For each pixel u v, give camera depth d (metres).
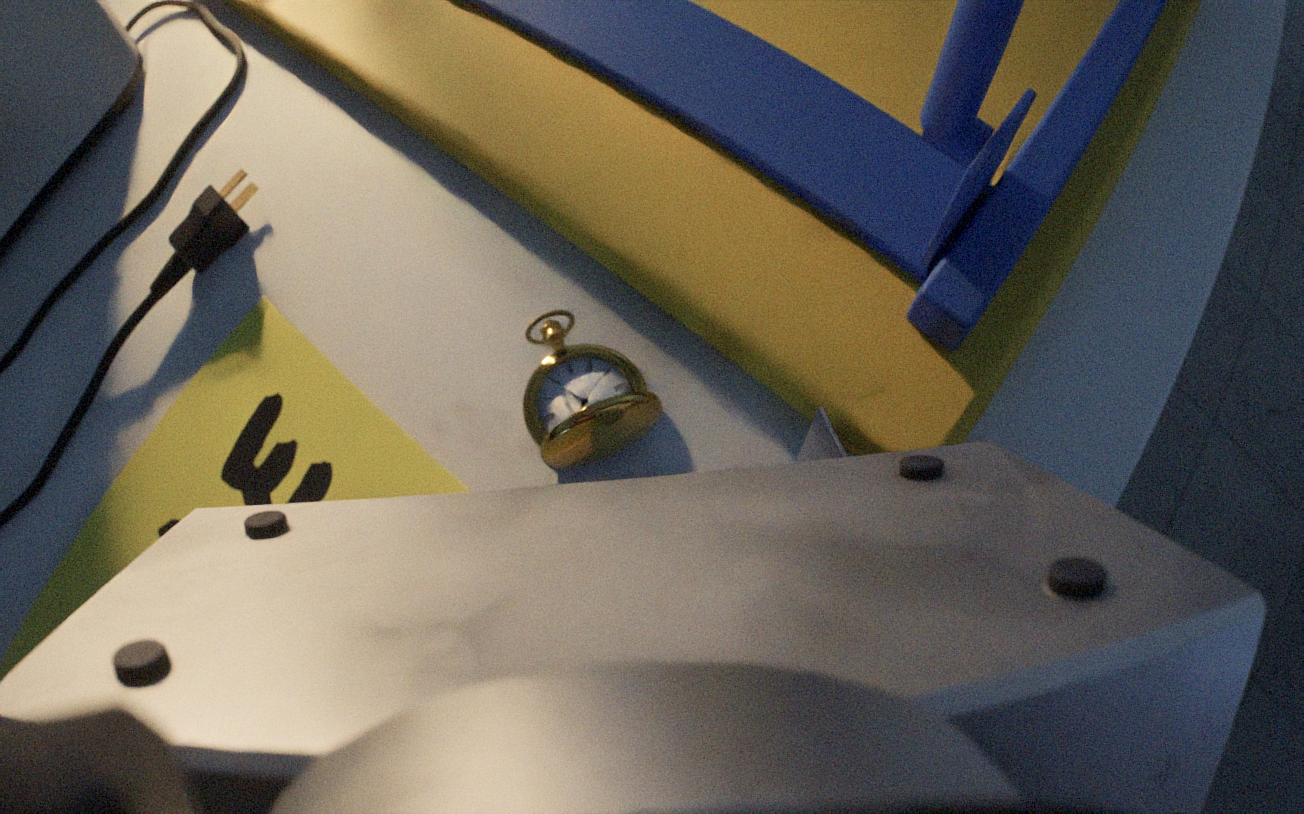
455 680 0.058
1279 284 1.144
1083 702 0.053
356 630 0.067
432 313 0.325
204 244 0.322
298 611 0.070
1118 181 0.326
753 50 0.331
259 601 0.072
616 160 0.321
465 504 0.101
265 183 0.352
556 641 0.064
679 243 0.307
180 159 0.359
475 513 0.097
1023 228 0.281
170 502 0.296
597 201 0.315
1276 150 1.254
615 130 0.327
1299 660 0.918
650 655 0.061
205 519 0.097
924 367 0.288
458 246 0.335
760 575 0.075
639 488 0.103
